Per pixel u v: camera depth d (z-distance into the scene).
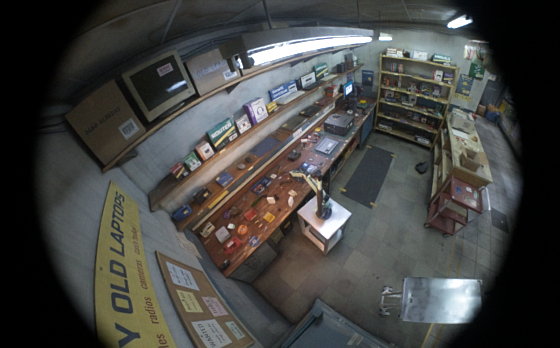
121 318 0.197
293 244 2.114
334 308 1.361
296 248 2.060
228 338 0.475
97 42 0.269
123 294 0.267
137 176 1.016
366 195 2.355
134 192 0.906
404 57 1.947
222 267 1.306
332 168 2.664
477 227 1.223
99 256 0.281
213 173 1.604
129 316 0.224
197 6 0.477
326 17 1.672
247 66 0.336
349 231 2.030
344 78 2.912
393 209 2.032
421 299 0.628
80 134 0.444
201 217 1.672
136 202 0.842
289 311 1.455
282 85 1.747
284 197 1.840
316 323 0.335
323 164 2.068
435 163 2.161
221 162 1.630
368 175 2.621
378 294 1.314
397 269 1.434
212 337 0.414
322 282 1.635
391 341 0.867
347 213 1.535
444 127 2.248
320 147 2.293
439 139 2.478
